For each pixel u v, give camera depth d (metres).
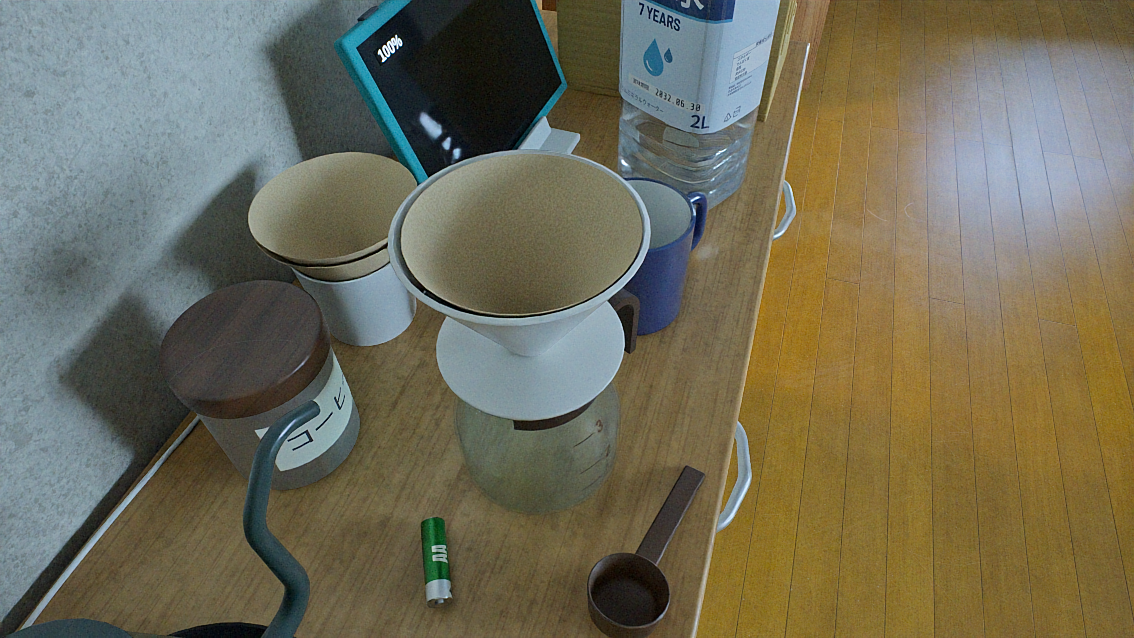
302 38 0.546
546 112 0.709
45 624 0.262
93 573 0.423
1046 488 1.311
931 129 2.068
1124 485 1.311
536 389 0.368
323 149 0.602
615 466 0.461
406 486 0.456
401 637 0.394
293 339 0.403
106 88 0.397
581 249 0.368
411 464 0.466
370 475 0.462
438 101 0.570
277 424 0.303
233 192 0.510
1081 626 1.150
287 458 0.430
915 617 1.166
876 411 1.432
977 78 2.243
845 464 1.355
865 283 1.667
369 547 0.429
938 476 1.333
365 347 0.534
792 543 1.255
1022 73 2.255
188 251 0.481
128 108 0.413
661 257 0.472
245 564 0.424
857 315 1.602
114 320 0.435
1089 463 1.343
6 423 0.383
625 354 0.523
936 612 1.170
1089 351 1.518
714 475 0.455
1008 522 1.270
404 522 0.440
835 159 1.985
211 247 0.501
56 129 0.374
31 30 0.351
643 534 0.430
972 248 1.735
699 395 0.497
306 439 0.427
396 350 0.531
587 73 0.743
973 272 1.682
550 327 0.306
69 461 0.426
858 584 1.204
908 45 2.390
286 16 0.524
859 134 2.061
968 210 1.828
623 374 0.510
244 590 0.414
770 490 1.323
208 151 0.479
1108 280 1.653
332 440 0.447
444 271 0.347
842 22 2.507
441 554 0.411
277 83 0.530
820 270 1.699
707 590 1.204
